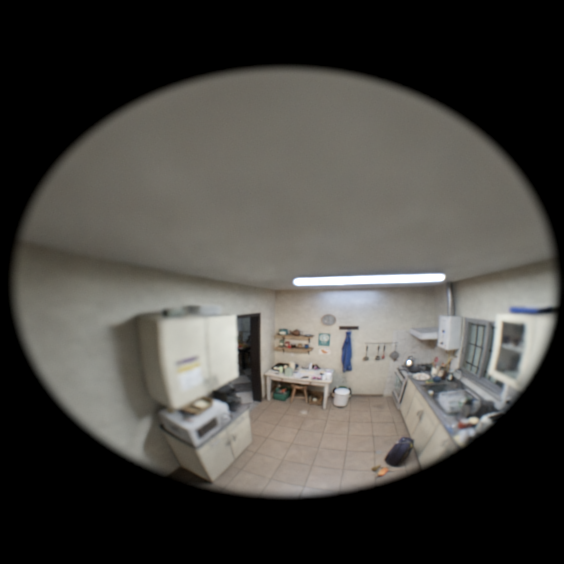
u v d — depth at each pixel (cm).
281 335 298.7
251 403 234.8
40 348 33.0
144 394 82.2
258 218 44.1
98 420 42.3
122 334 83.1
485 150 9.7
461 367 133.8
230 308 203.8
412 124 10.7
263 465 89.9
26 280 31.9
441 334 175.2
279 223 47.5
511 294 79.8
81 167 13.0
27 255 31.7
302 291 320.8
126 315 88.6
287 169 24.2
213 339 126.1
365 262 94.3
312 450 116.1
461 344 146.5
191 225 46.1
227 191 30.6
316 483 61.5
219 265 107.0
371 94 7.7
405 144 14.8
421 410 114.6
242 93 8.6
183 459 66.6
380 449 100.4
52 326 42.6
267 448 120.7
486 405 56.6
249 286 249.0
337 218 43.1
